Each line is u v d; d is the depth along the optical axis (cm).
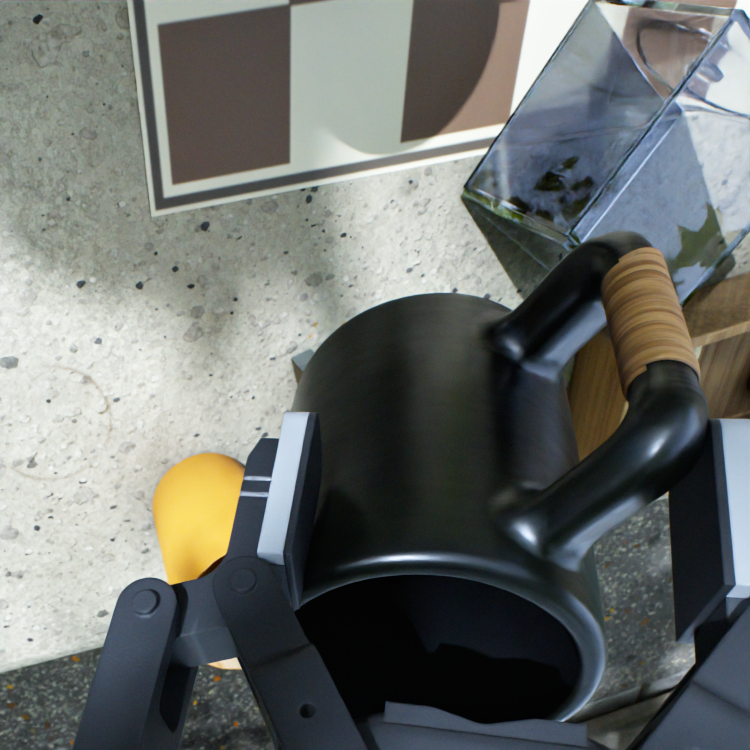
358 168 32.1
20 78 27.0
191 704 167.6
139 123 28.9
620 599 185.1
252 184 31.4
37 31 26.3
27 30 26.2
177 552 34.8
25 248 30.7
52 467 37.6
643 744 11.1
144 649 14.0
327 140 31.0
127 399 36.3
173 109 28.9
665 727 11.0
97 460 38.0
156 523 39.1
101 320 33.4
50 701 154.9
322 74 29.4
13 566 40.9
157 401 36.7
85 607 44.2
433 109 31.3
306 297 35.3
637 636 198.1
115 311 33.4
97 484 38.9
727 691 11.6
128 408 36.6
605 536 167.7
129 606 14.5
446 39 29.8
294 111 30.0
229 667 36.8
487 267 36.7
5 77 26.9
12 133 28.0
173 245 32.2
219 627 14.4
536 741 12.0
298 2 27.7
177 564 34.4
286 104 29.8
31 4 25.8
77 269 31.8
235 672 164.5
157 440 38.2
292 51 28.7
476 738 12.2
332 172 31.9
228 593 14.1
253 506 15.5
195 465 38.1
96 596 43.8
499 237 35.9
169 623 14.1
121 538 41.6
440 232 34.9
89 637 45.8
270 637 13.6
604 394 40.3
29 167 28.9
